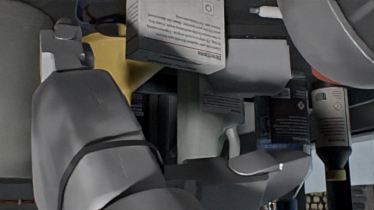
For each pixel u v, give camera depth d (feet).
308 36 0.596
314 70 1.885
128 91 1.999
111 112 0.574
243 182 0.626
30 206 7.468
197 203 0.506
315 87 2.607
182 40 1.343
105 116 0.564
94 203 0.495
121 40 1.845
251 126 4.403
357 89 2.765
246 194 0.640
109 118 0.564
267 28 1.787
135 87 2.020
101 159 0.523
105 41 1.851
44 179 0.613
